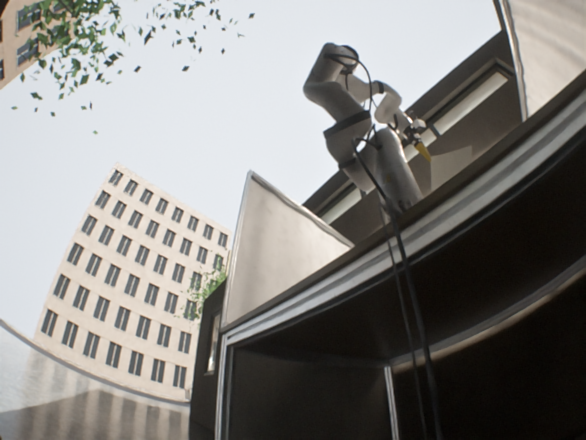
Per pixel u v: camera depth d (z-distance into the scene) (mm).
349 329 725
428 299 593
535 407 627
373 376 1528
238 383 2927
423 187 1824
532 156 209
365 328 734
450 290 566
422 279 488
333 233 1680
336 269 422
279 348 839
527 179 211
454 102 1909
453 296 607
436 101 2006
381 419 1318
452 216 283
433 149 1862
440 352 1228
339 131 580
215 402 3276
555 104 172
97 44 1789
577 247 518
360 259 392
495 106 1423
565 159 180
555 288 745
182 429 2586
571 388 498
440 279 500
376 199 2232
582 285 628
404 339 957
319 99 583
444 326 895
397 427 1133
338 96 552
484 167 255
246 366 2930
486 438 762
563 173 252
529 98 814
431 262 433
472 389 966
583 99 137
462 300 653
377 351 1099
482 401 887
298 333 725
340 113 563
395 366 1432
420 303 608
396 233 288
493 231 369
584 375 461
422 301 598
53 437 465
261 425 2204
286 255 1223
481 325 1022
